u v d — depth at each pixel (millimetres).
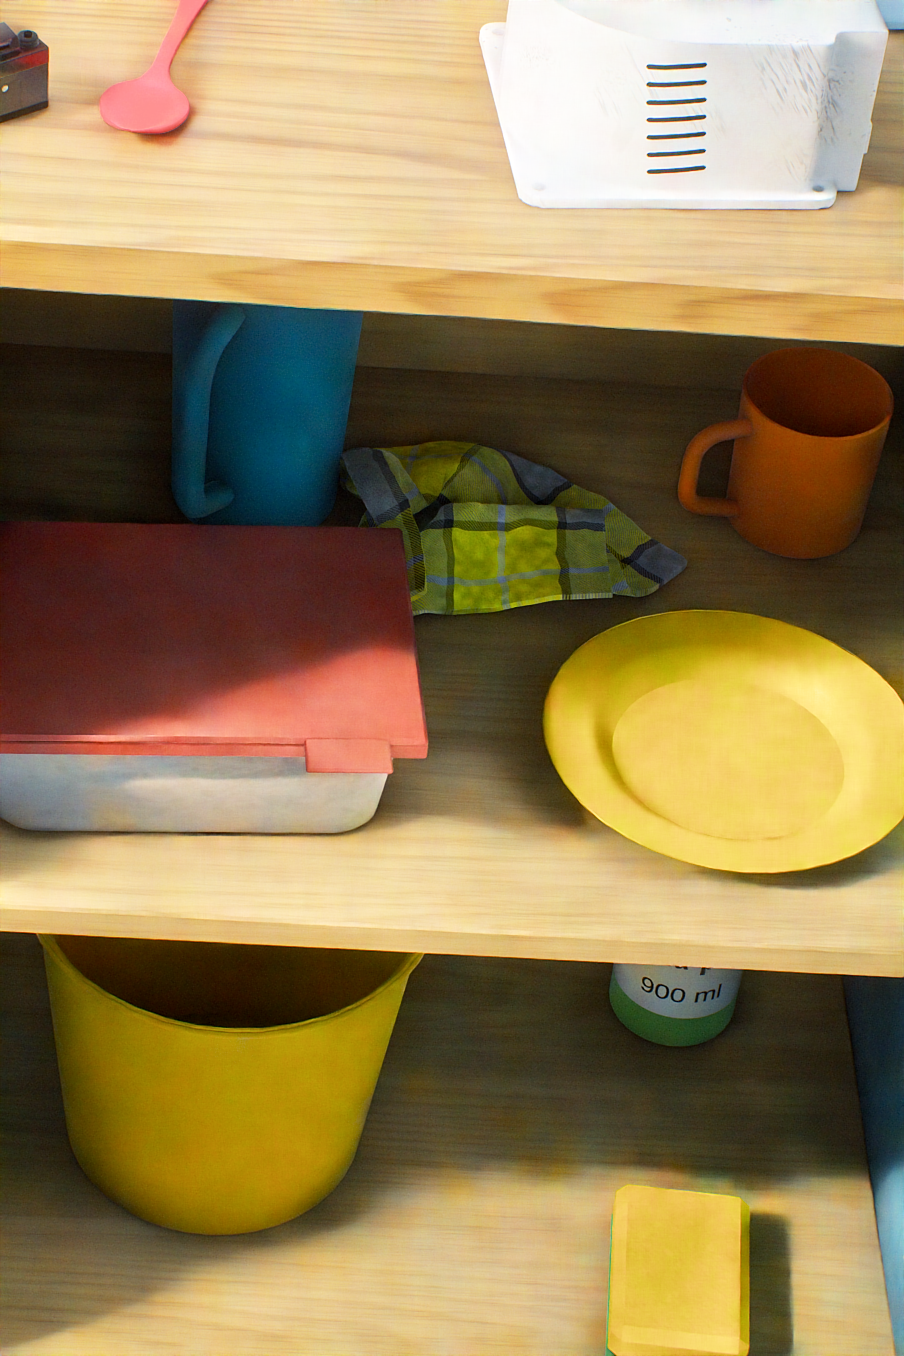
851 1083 2112
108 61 1463
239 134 1432
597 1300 1974
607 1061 2107
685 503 1881
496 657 1820
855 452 1854
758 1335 1966
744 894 1709
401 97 1464
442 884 1695
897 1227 1982
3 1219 1976
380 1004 1884
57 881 1672
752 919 1697
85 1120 1957
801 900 1710
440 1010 2125
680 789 1754
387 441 1944
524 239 1396
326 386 1807
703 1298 1938
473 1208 2014
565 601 1858
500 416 1970
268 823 1699
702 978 2077
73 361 1971
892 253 1413
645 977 2087
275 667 1680
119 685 1660
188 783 1672
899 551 1915
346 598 1721
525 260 1386
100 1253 1965
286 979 2076
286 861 1697
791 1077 2111
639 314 1400
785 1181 2051
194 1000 2093
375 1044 1918
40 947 2132
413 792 1740
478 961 2157
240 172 1412
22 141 1414
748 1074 2110
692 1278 1948
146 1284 1952
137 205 1389
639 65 1382
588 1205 2024
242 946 2071
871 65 1403
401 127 1447
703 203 1422
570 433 1965
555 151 1424
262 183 1408
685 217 1418
